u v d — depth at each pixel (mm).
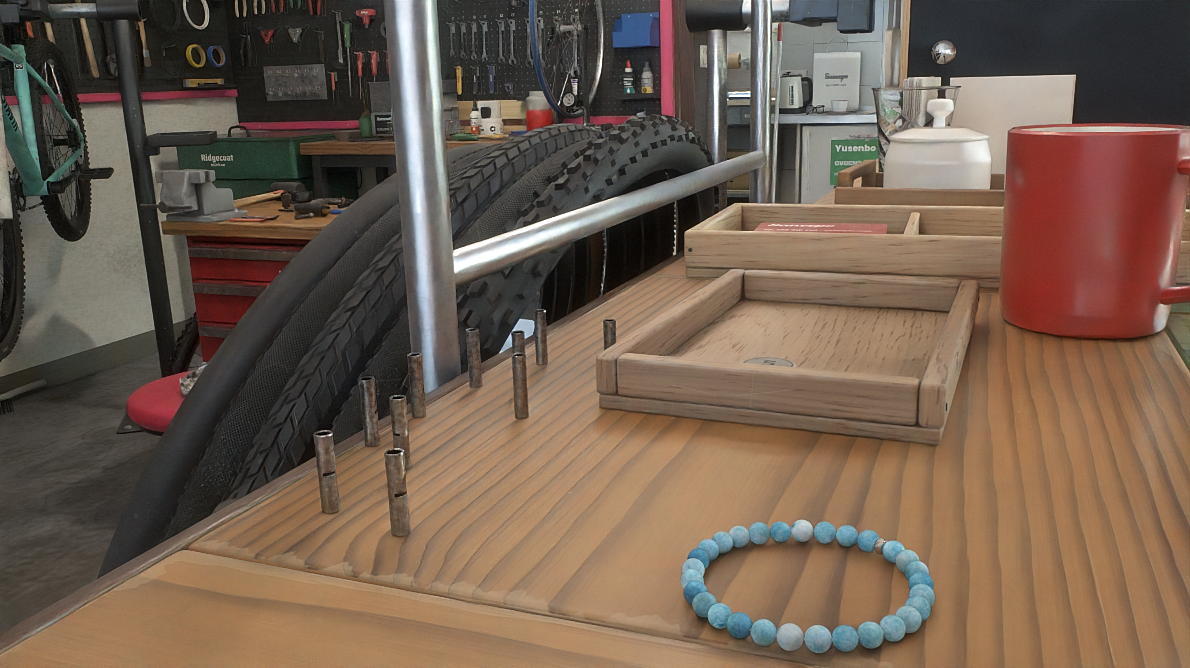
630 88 3817
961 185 794
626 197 667
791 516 291
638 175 725
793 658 222
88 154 3878
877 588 249
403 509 283
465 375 442
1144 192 445
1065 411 372
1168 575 250
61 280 3804
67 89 3609
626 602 246
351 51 4288
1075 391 395
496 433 367
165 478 612
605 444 353
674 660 220
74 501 2717
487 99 4109
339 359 597
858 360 425
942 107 810
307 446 589
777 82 5517
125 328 4104
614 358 384
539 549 275
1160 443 338
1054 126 513
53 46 3397
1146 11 1071
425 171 427
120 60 3116
